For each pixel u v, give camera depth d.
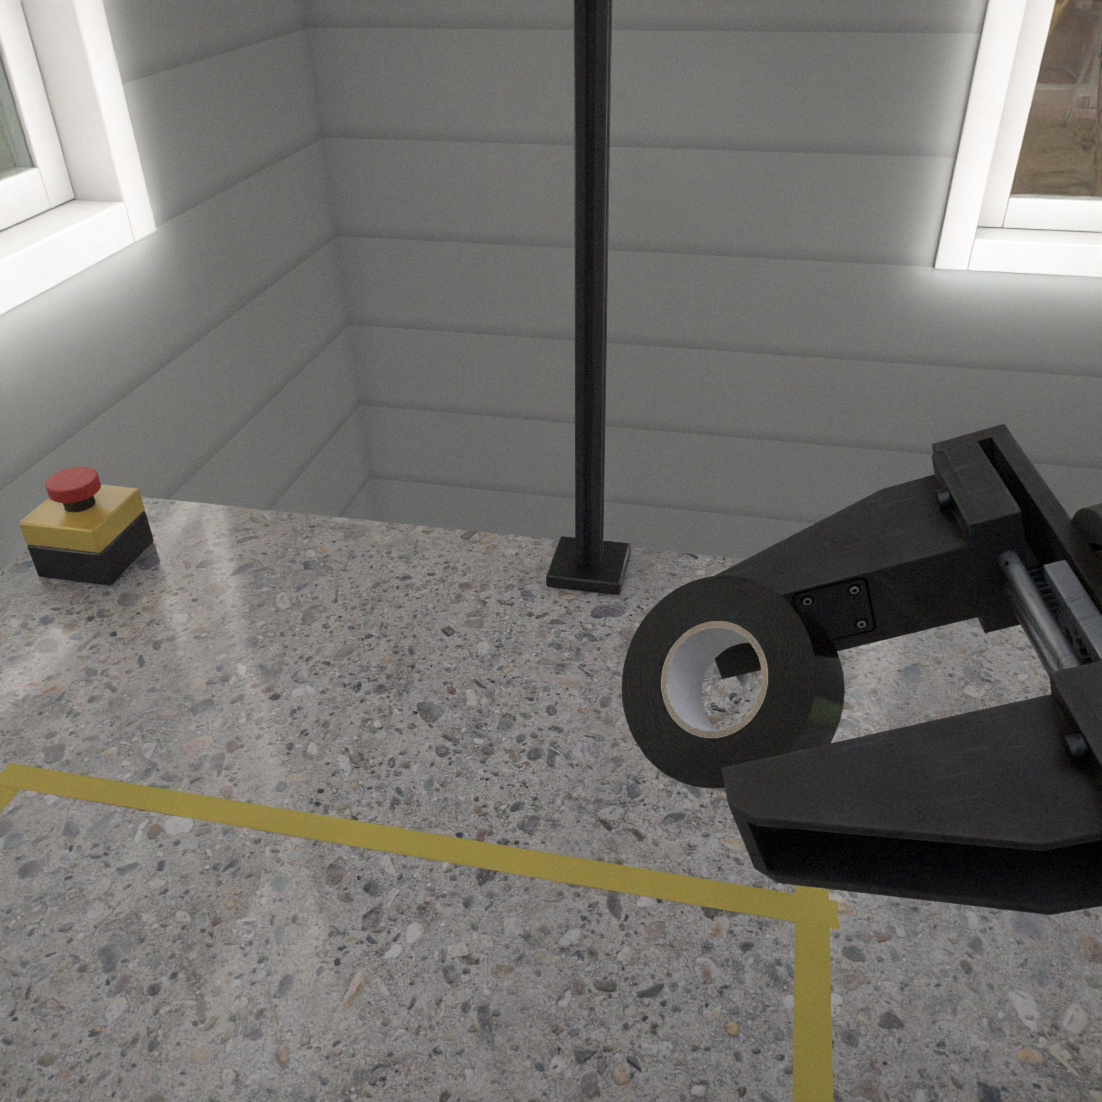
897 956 0.520
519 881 0.563
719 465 1.673
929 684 0.694
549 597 0.785
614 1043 0.484
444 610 0.774
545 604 0.778
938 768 0.205
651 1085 0.467
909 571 0.256
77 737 0.665
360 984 0.512
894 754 0.211
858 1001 0.500
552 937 0.533
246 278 1.334
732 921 0.539
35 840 0.593
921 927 0.534
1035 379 1.478
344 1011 0.500
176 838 0.593
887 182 1.374
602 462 0.759
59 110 1.014
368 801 0.614
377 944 0.531
